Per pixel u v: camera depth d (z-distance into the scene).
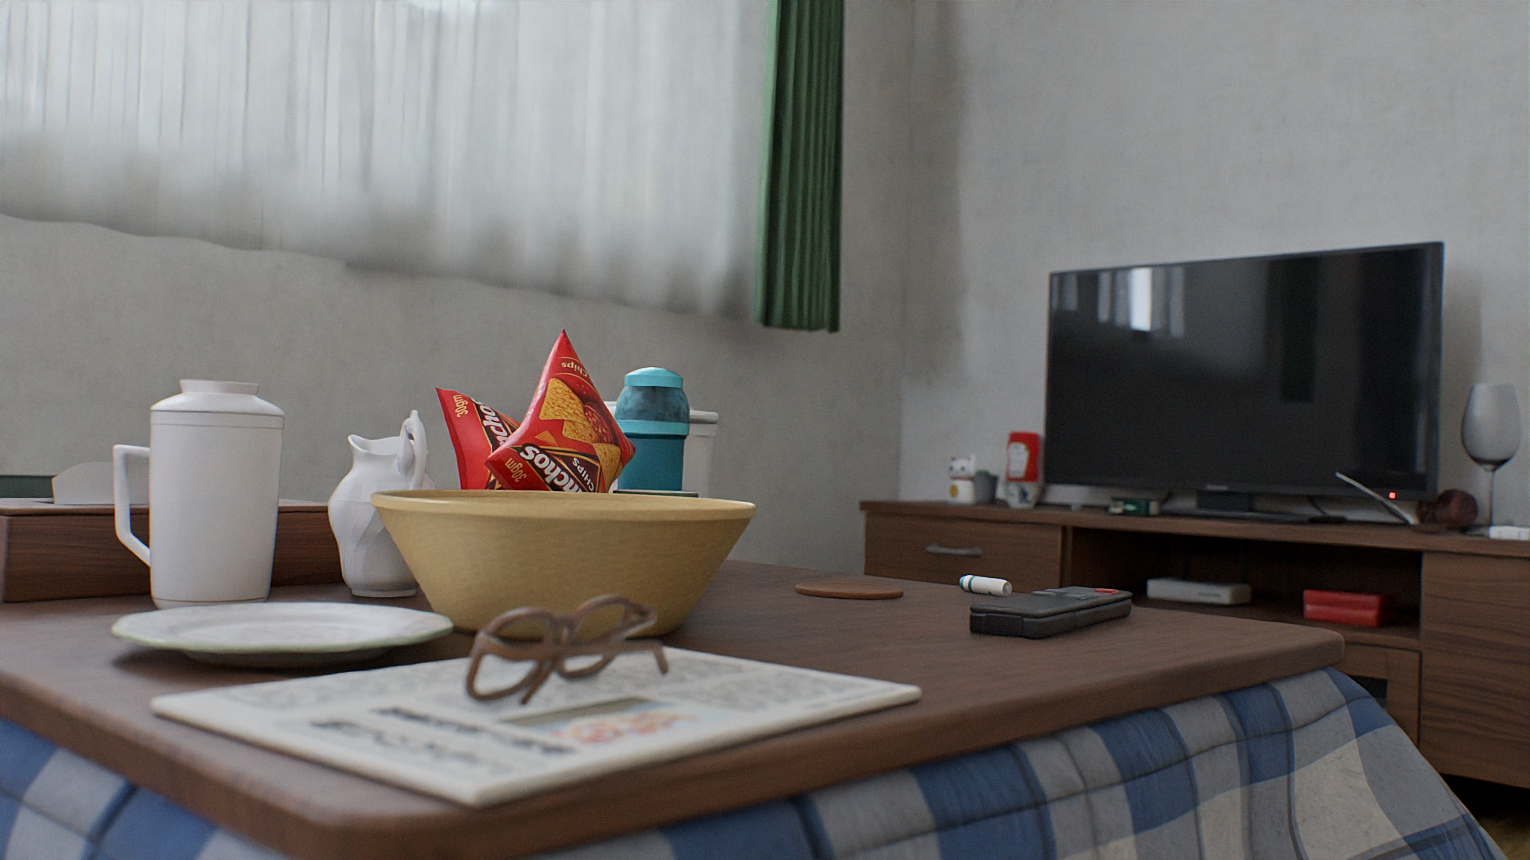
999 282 2.957
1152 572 2.569
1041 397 2.871
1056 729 0.663
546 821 0.432
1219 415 2.383
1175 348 2.446
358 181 2.020
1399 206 2.377
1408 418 2.161
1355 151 2.434
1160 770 0.714
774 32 2.568
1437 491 2.141
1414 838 0.860
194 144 1.833
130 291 1.853
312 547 1.016
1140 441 2.487
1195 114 2.652
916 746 0.577
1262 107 2.558
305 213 1.954
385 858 0.399
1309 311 2.279
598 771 0.454
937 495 3.051
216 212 1.882
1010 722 0.631
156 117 1.836
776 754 0.513
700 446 1.341
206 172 1.927
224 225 1.900
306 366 2.045
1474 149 2.295
